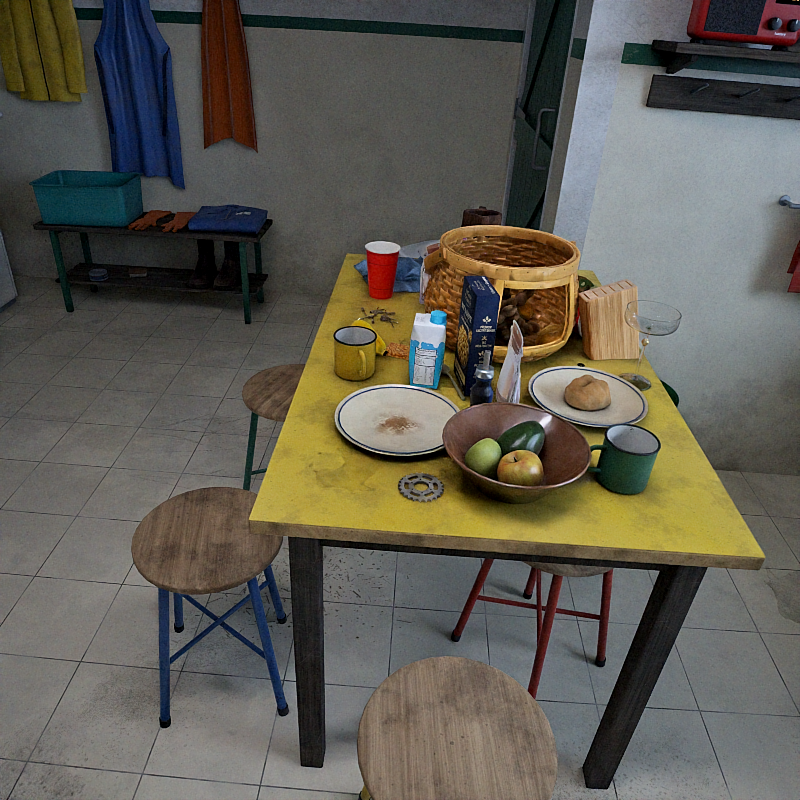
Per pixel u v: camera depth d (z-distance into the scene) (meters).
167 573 1.199
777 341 2.064
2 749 1.333
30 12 2.827
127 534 1.904
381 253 1.560
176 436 2.346
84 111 3.116
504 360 1.215
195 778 1.310
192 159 3.214
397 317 1.550
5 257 3.156
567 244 1.398
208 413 2.488
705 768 1.380
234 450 2.292
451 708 0.995
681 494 1.018
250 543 1.279
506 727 0.972
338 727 1.425
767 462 2.315
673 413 1.233
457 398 1.238
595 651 1.635
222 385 2.674
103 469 2.159
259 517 0.923
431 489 0.991
